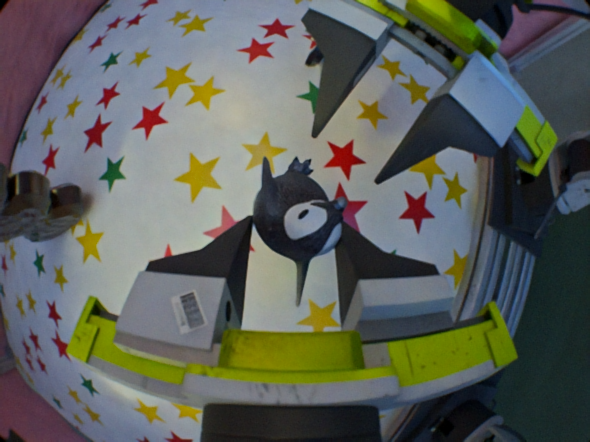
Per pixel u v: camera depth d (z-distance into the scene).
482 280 0.238
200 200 0.248
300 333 0.056
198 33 0.255
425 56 0.090
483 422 0.150
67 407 0.193
